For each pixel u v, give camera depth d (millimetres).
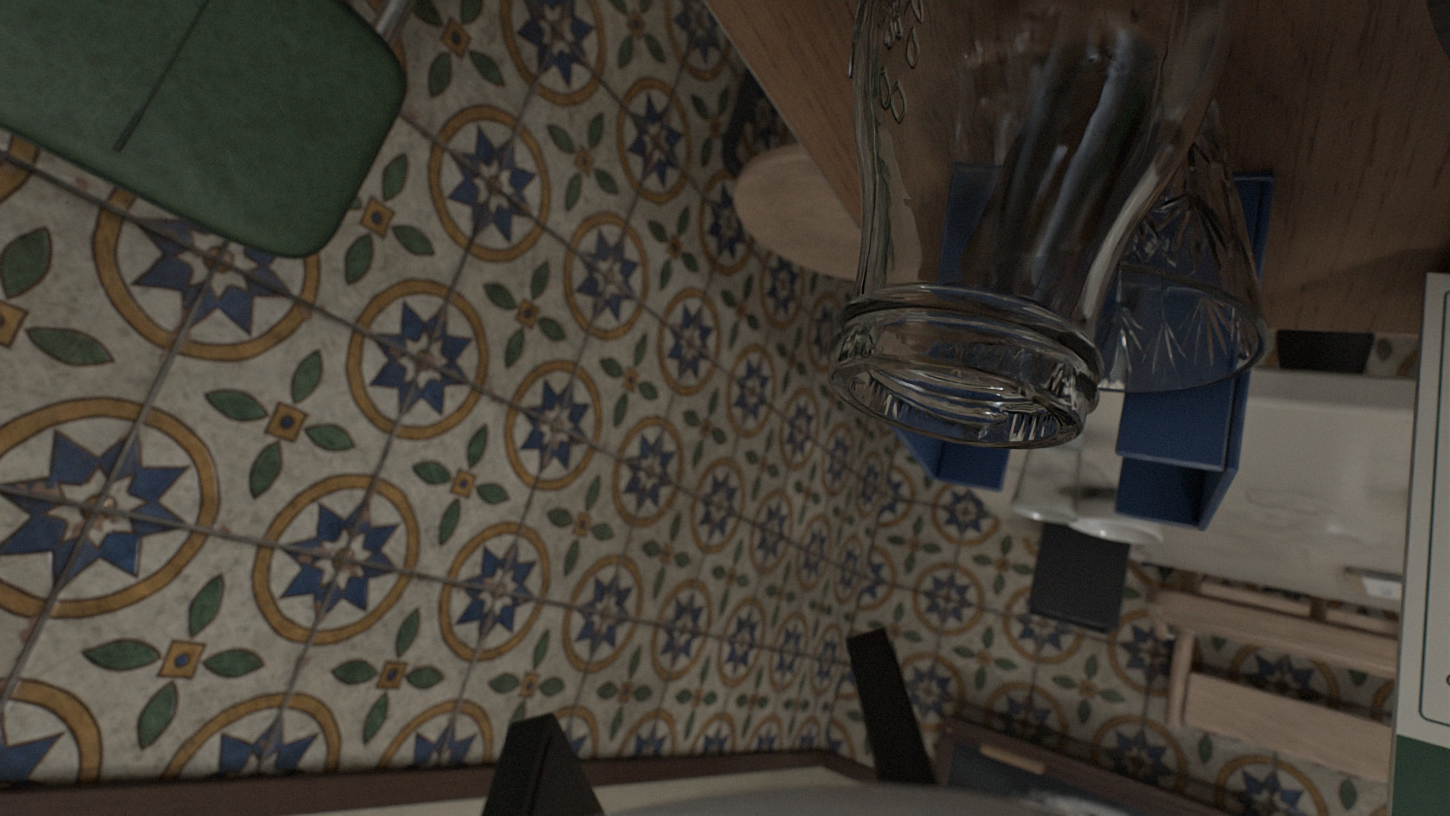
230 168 435
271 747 665
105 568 550
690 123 1056
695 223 1091
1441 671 223
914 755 58
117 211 533
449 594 805
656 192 1012
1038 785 1442
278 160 453
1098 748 1435
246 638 637
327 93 466
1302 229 274
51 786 532
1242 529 684
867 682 66
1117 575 821
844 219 949
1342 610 1328
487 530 838
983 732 1437
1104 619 812
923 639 1664
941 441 354
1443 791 215
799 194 923
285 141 453
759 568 1359
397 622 756
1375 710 1263
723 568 1257
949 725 1471
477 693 851
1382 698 1263
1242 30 205
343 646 711
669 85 1010
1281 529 649
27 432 506
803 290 1382
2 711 511
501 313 821
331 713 708
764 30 258
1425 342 252
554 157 859
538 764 71
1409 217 253
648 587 1093
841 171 324
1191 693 1328
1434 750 218
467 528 815
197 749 615
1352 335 647
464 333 784
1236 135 241
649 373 1041
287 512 654
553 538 923
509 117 802
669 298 1060
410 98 707
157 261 556
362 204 680
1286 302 320
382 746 757
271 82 440
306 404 658
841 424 1583
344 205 495
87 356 528
